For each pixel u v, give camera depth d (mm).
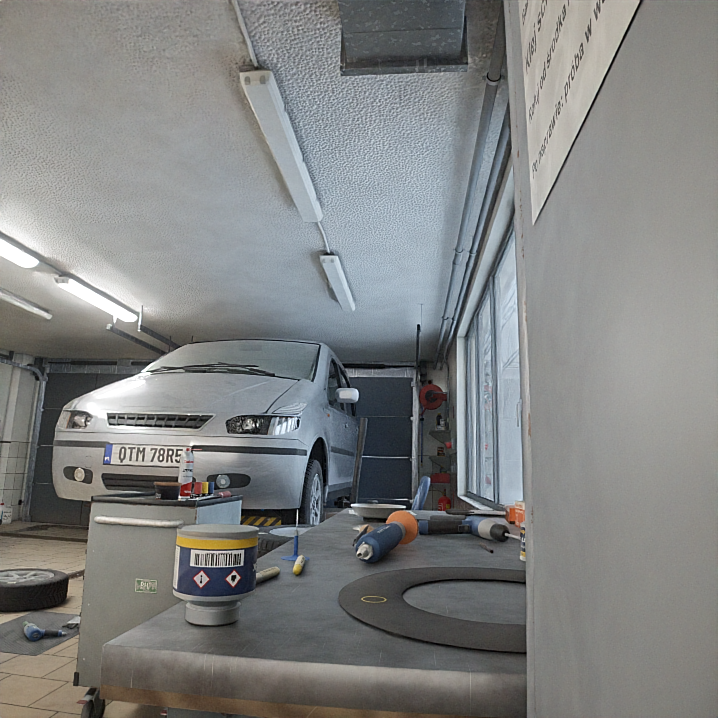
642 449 157
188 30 1928
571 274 232
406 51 1762
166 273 4510
